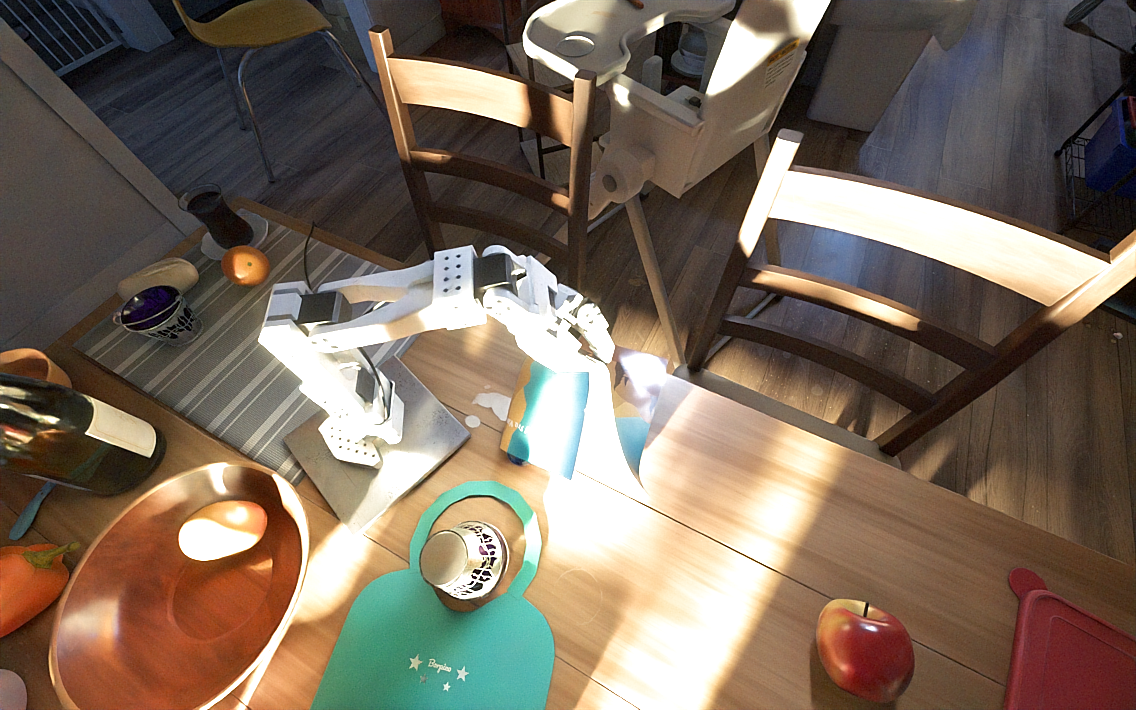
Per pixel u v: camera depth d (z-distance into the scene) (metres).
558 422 0.477
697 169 1.009
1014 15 2.491
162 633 0.453
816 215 0.613
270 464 0.550
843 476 0.522
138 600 0.463
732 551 0.486
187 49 2.621
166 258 0.737
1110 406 1.333
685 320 1.540
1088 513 1.187
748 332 0.800
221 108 2.297
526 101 0.718
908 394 0.722
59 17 2.471
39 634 0.469
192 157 2.098
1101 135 1.698
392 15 2.269
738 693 0.424
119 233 1.629
